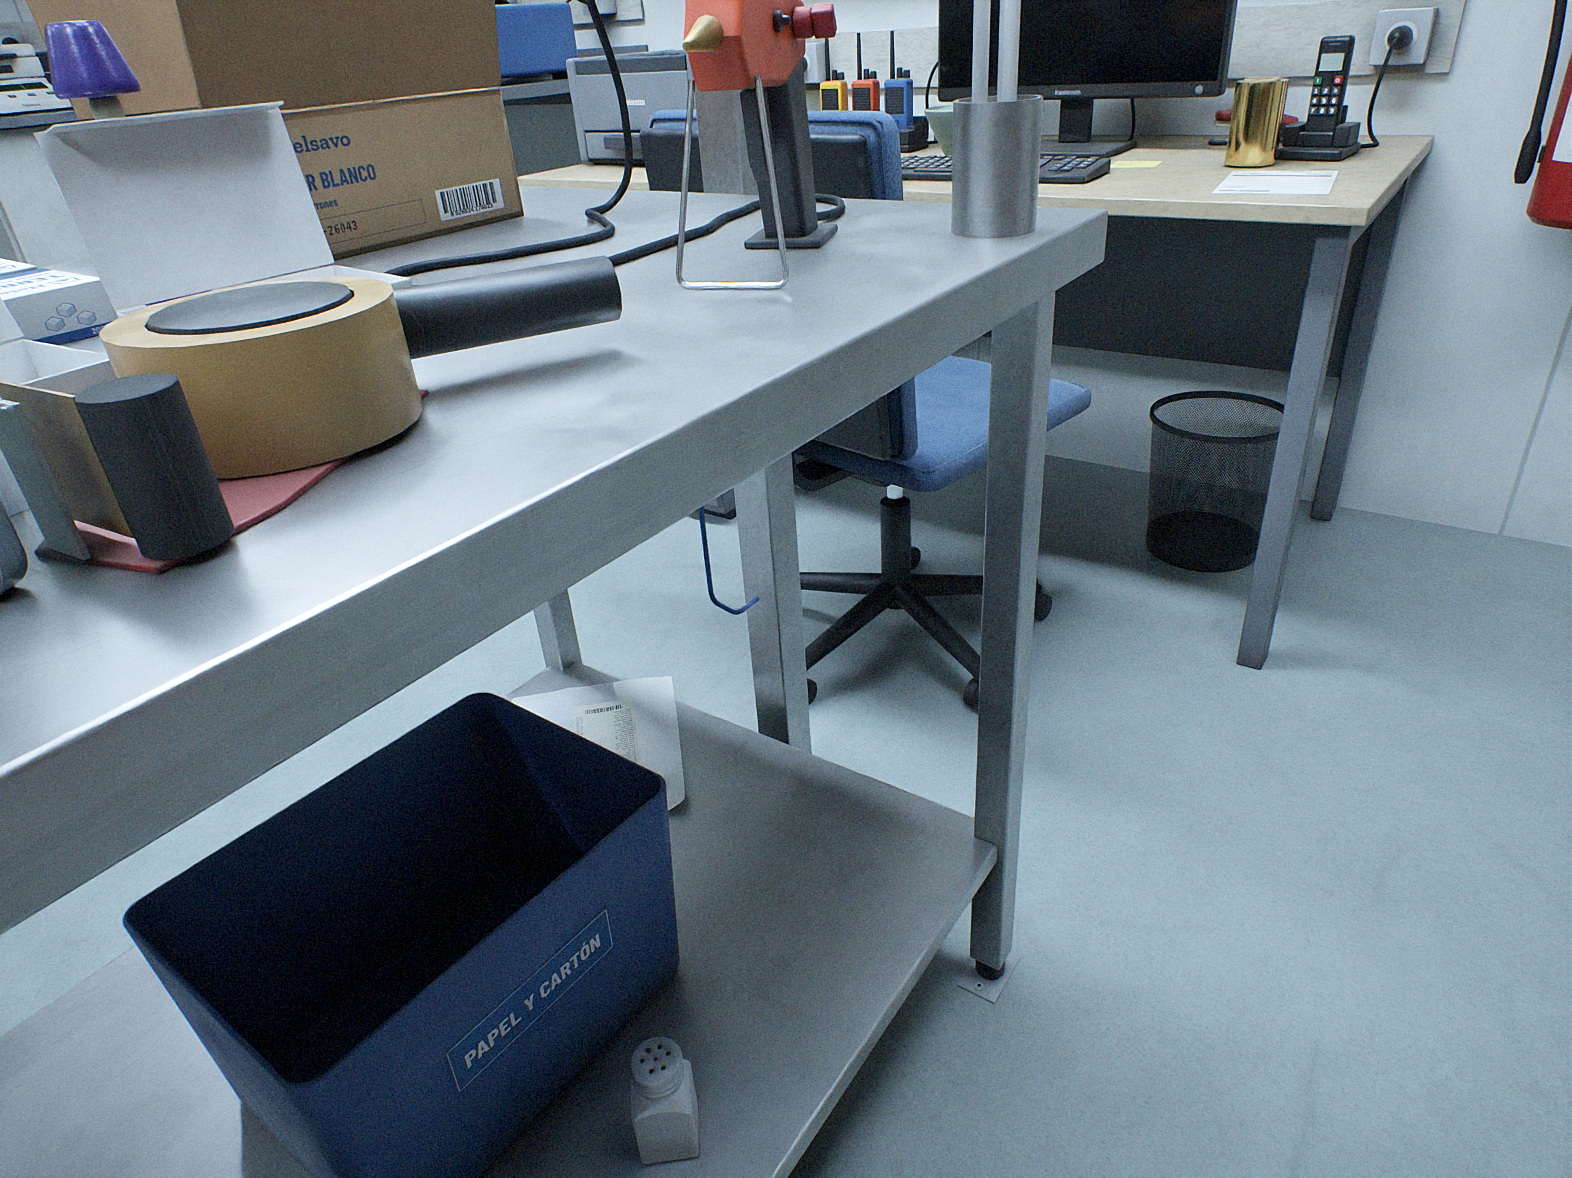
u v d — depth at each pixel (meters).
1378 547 1.975
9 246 2.715
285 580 0.302
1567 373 1.812
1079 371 2.341
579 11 2.689
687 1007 0.892
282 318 0.365
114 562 0.315
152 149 0.514
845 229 0.745
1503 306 1.823
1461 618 1.739
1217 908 1.223
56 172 0.486
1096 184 1.528
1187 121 1.985
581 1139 0.791
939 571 2.002
